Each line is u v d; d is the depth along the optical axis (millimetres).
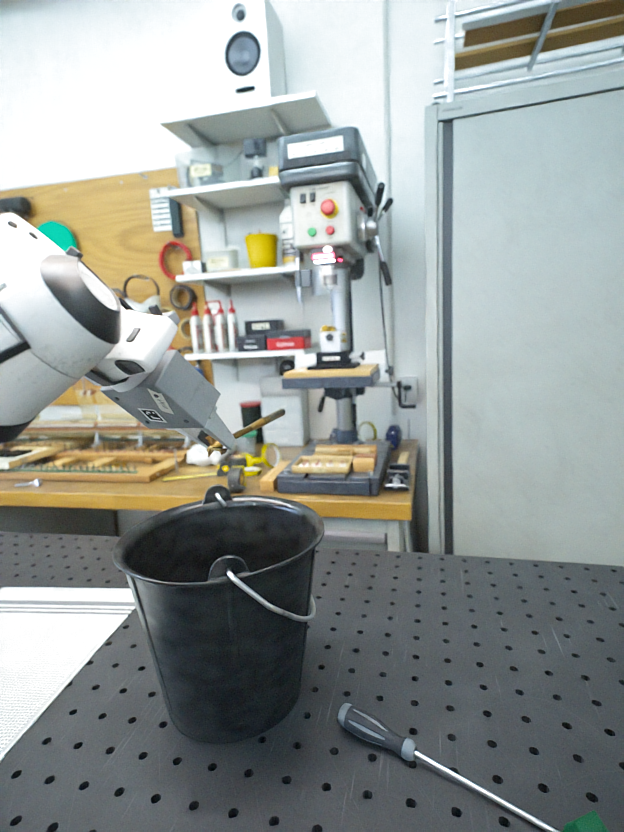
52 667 866
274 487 1469
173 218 2067
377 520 1366
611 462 1431
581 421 1429
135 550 755
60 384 438
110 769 661
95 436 2109
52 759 684
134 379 564
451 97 1402
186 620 623
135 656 883
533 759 640
